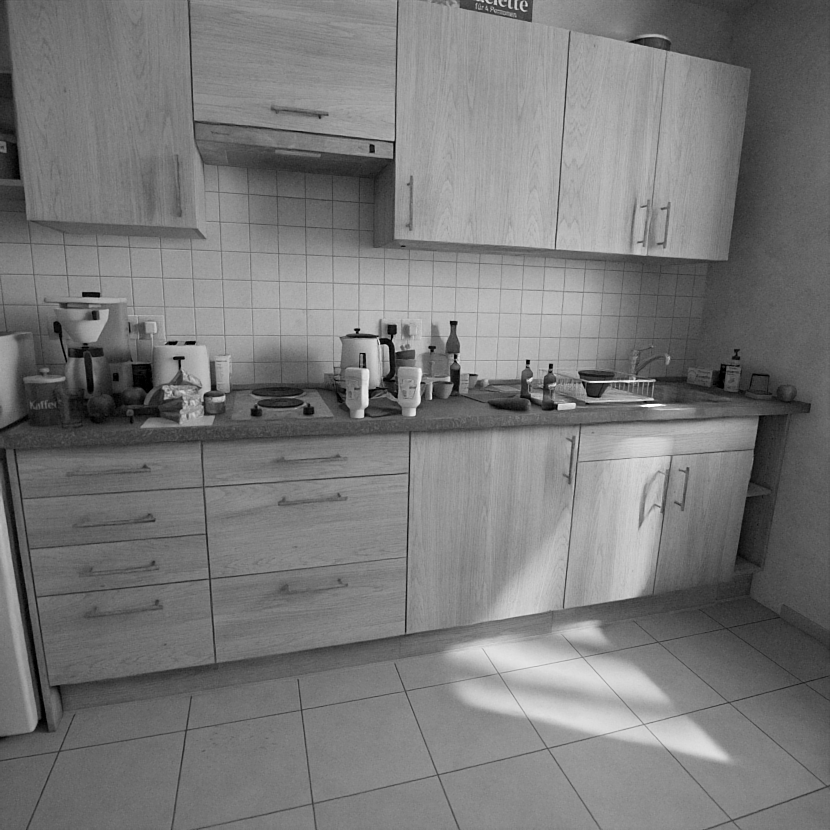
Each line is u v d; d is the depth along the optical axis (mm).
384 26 1614
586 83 1833
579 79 1823
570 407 1800
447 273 2165
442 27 1662
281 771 1422
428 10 1640
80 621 1478
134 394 1623
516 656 1925
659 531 2016
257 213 1918
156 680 1643
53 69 1403
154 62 1466
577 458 1844
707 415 1917
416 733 1565
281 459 1547
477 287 2213
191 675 1672
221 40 1501
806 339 2069
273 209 1930
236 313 1968
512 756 1491
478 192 1805
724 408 1933
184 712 1615
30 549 1404
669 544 2045
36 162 1436
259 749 1490
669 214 1983
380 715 1631
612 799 1361
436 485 1707
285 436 1498
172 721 1578
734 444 2035
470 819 1301
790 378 2140
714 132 2016
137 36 1442
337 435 1580
